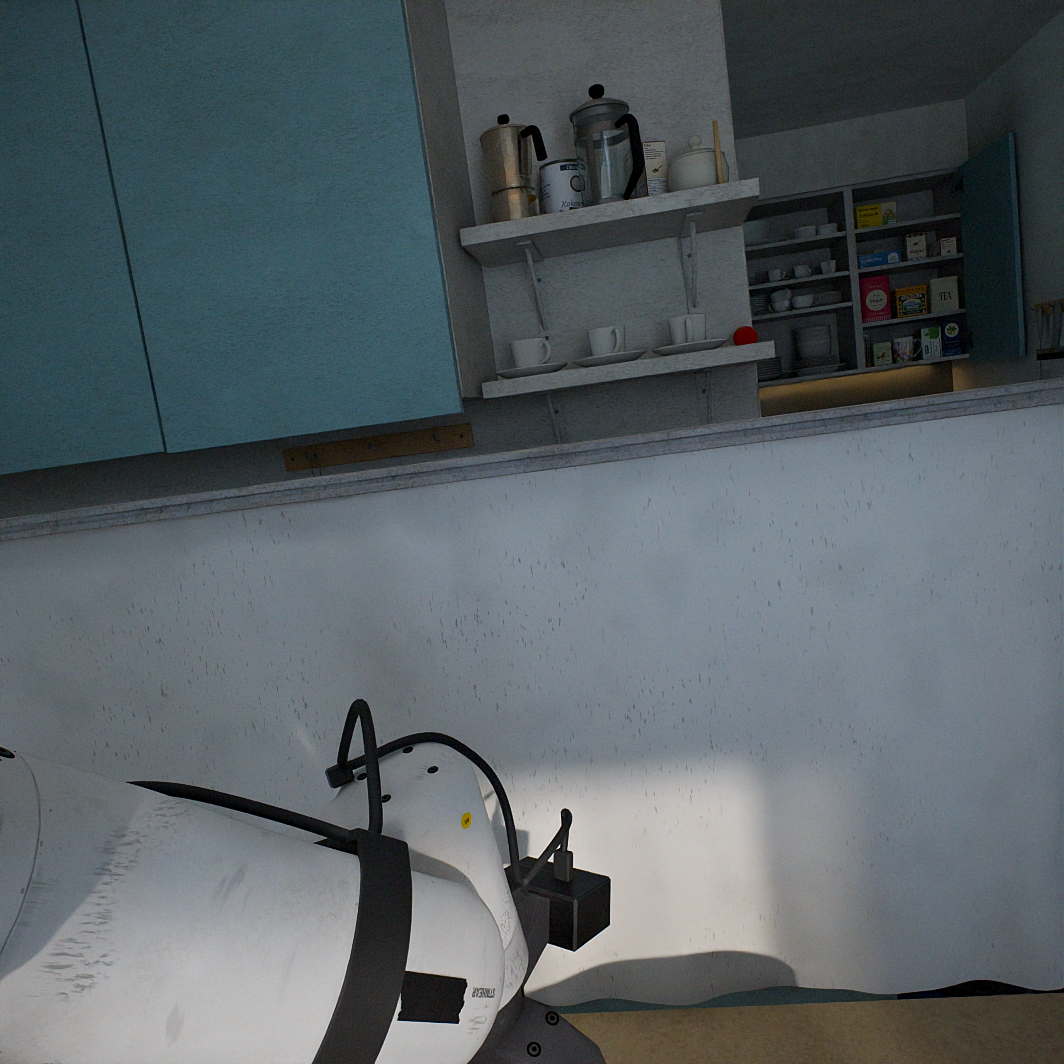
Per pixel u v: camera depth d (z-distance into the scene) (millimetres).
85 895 236
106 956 238
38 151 1179
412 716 832
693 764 814
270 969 255
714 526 780
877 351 3524
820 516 764
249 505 789
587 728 823
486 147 1302
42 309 1214
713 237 1413
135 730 879
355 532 817
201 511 796
